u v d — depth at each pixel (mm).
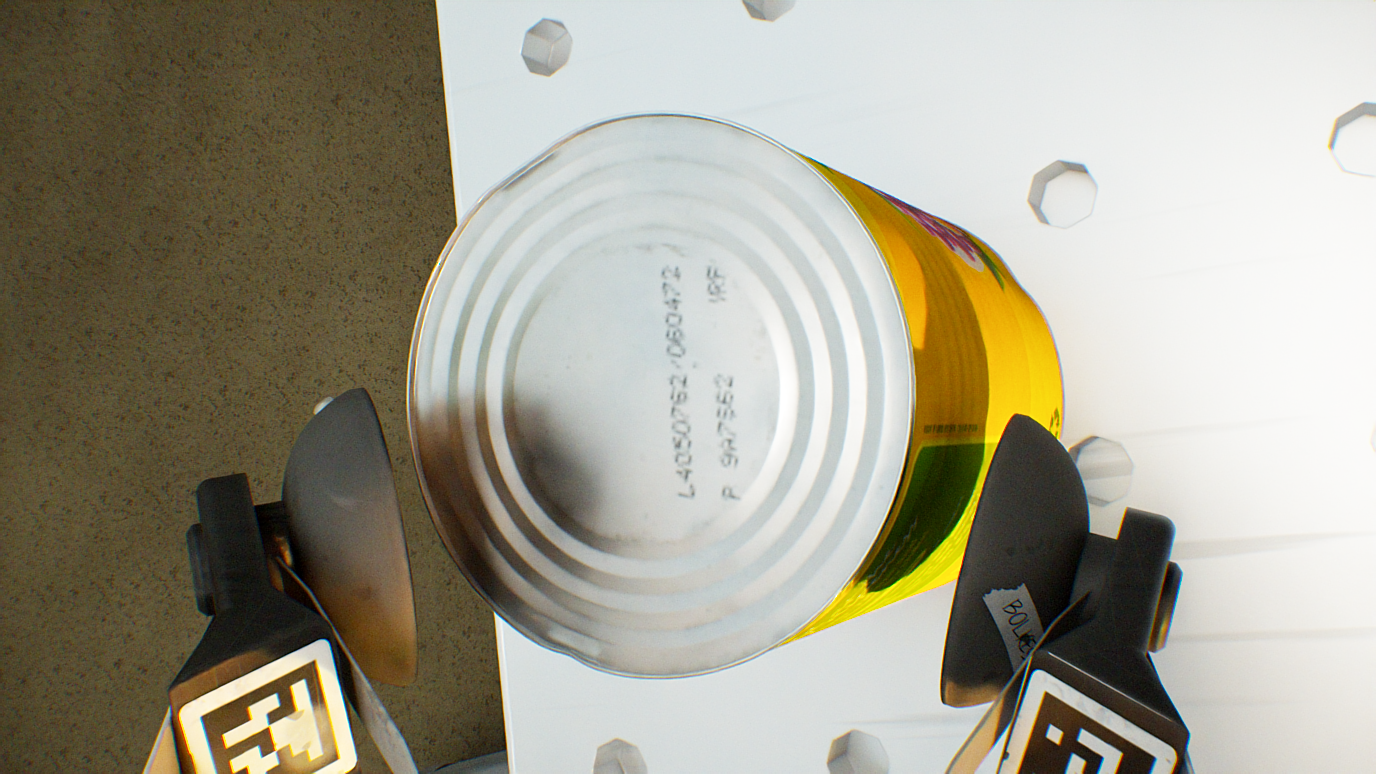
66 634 1326
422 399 218
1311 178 262
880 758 304
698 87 312
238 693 165
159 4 1302
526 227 211
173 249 1287
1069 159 280
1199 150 270
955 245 244
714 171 200
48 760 1330
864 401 190
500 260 213
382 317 1194
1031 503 186
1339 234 260
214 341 1265
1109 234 276
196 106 1281
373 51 1205
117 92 1319
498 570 212
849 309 191
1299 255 263
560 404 208
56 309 1342
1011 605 184
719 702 306
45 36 1358
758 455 195
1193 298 270
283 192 1239
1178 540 270
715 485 198
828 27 300
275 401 1236
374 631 187
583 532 206
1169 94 273
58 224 1344
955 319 213
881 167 295
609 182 206
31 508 1348
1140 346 273
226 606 171
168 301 1288
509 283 213
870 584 204
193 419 1272
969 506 229
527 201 212
